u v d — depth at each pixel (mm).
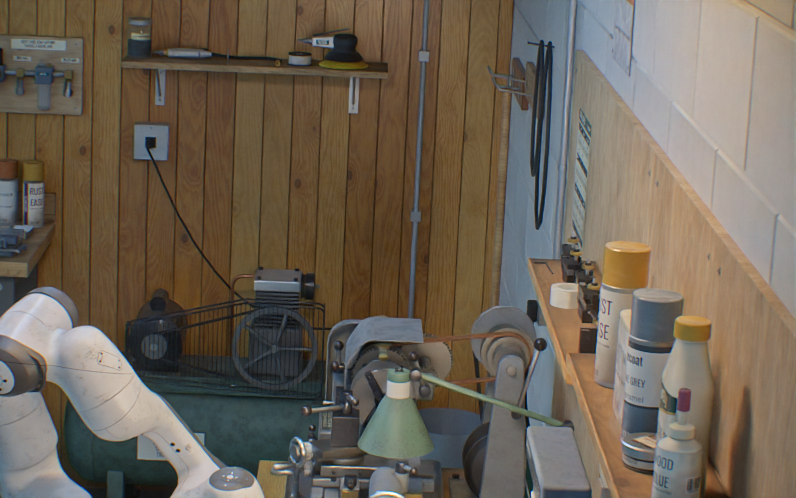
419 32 6167
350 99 6206
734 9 2595
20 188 6263
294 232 6307
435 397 6439
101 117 6215
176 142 6237
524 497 3000
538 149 4867
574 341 3225
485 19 6161
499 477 4107
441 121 6233
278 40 6167
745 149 2492
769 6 2375
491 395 4249
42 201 6177
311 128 6231
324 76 6195
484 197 6290
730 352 2441
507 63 6193
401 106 6220
